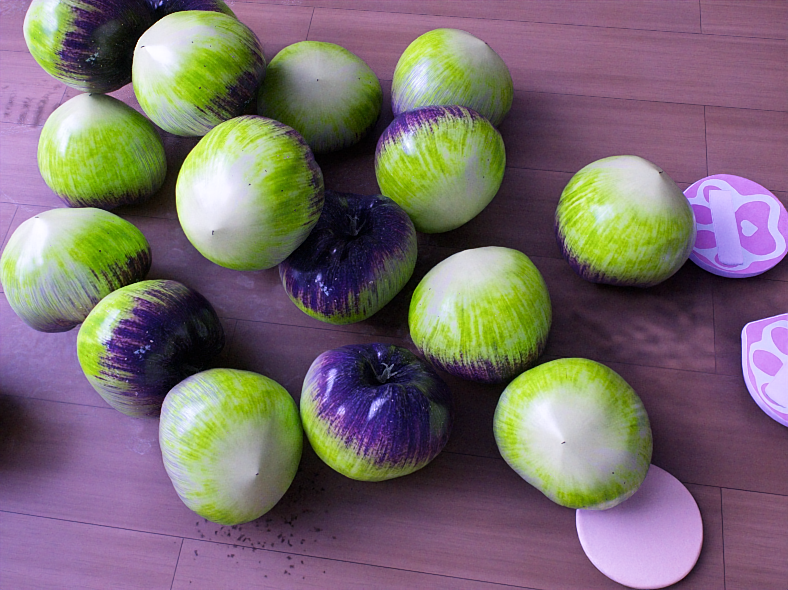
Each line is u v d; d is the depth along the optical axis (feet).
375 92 1.657
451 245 1.656
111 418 1.524
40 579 1.396
